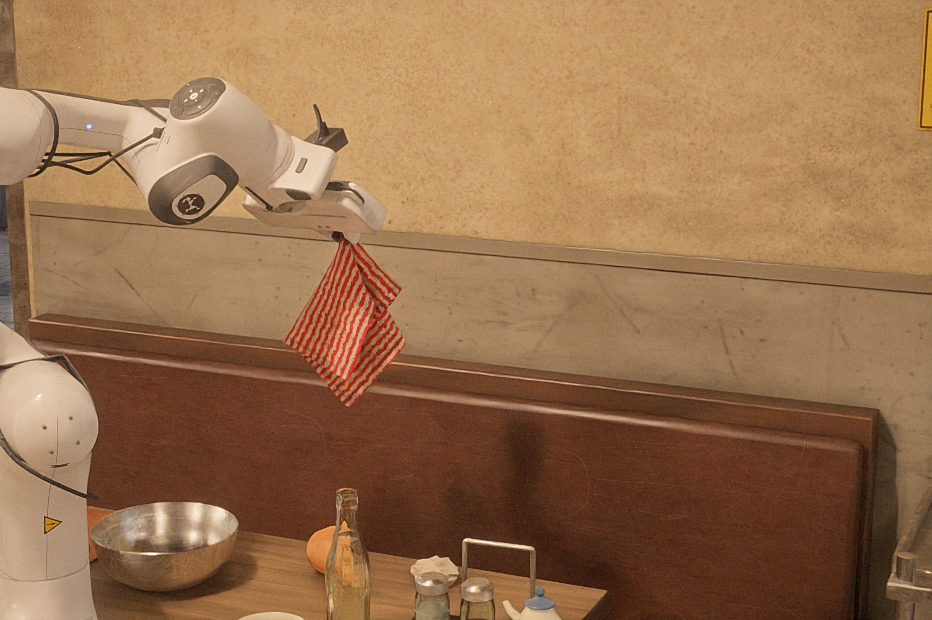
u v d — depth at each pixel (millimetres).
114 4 2889
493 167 2672
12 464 1863
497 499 2687
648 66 2536
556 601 2252
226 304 2923
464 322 2747
